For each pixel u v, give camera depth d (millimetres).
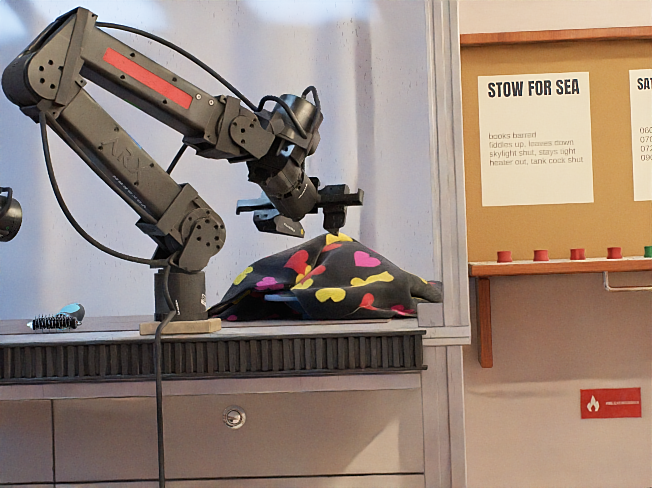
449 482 1852
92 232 2770
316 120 1980
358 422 2768
